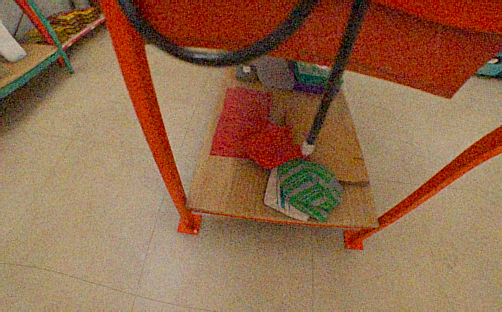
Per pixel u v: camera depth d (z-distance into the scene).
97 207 0.774
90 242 0.687
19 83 0.938
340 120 0.880
